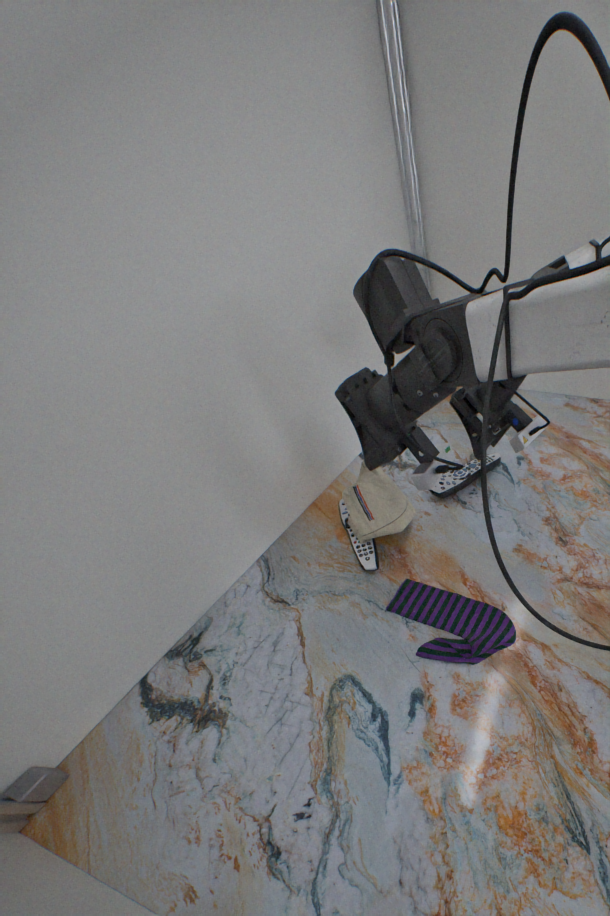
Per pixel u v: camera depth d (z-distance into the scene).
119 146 0.316
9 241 0.272
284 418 0.564
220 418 0.465
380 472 0.491
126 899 0.313
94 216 0.312
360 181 0.593
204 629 0.497
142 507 0.404
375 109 0.586
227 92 0.383
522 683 0.439
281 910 0.310
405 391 0.343
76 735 0.397
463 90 0.593
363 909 0.309
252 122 0.414
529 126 0.602
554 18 0.155
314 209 0.522
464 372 0.280
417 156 0.674
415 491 0.693
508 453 0.775
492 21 0.532
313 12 0.450
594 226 0.676
